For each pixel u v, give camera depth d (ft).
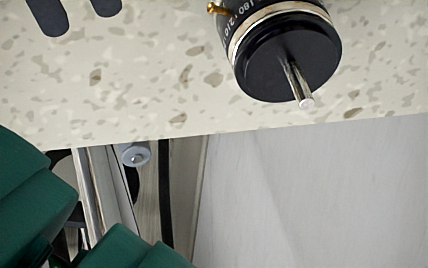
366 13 0.795
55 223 0.262
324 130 3.320
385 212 2.917
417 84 0.861
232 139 4.399
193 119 0.828
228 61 0.795
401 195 2.803
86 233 4.914
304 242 3.619
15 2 0.714
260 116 0.844
